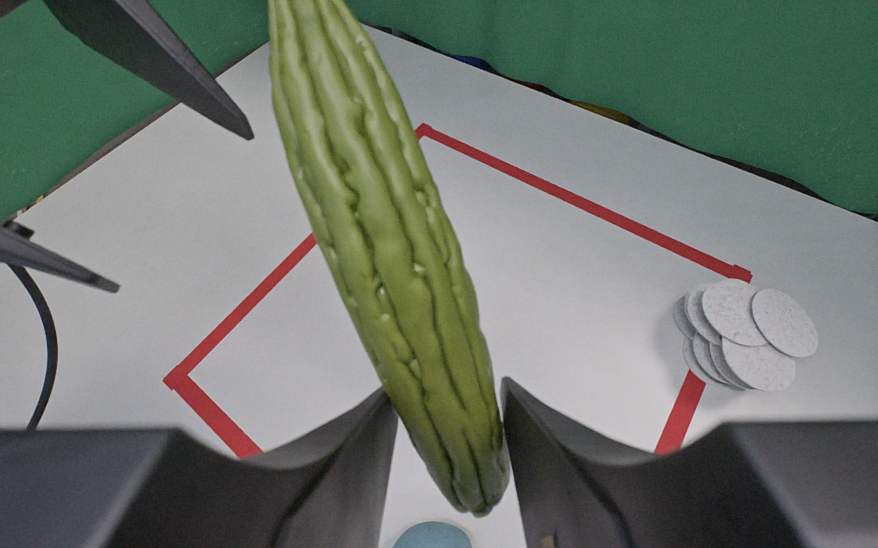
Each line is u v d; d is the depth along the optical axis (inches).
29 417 18.51
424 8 28.25
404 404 4.35
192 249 22.60
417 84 28.35
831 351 17.51
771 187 21.97
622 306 19.18
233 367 19.02
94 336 20.33
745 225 20.90
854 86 17.54
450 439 4.51
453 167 24.28
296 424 17.55
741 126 21.34
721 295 16.26
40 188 25.28
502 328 19.06
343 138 3.29
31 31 21.89
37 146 24.34
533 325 19.02
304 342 19.40
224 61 31.01
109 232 23.62
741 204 21.56
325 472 2.62
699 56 20.10
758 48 18.21
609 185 22.79
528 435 3.91
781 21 17.04
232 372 18.90
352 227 3.50
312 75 3.27
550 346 18.47
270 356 19.16
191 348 19.65
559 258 20.70
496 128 25.66
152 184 25.31
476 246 21.40
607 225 21.49
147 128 28.01
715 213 21.39
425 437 4.59
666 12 19.88
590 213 21.93
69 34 23.17
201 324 20.25
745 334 15.40
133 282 21.78
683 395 17.03
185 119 28.21
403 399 4.30
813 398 16.64
